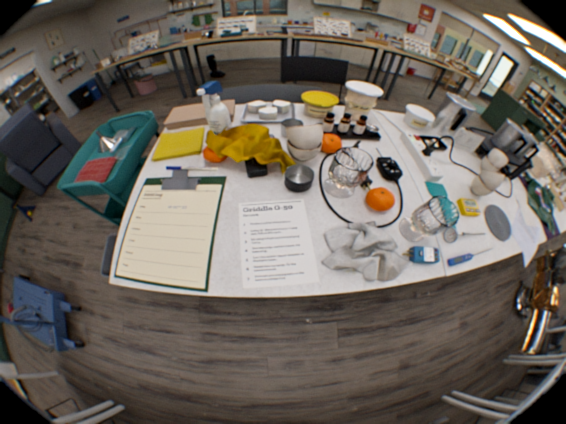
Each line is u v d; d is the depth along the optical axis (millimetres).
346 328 894
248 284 362
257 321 920
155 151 532
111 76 2909
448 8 1099
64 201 1288
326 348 834
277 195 469
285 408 601
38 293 674
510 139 495
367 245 371
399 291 995
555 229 404
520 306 727
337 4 1718
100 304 879
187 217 431
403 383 644
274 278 369
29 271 881
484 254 381
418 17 1698
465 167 546
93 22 1200
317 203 459
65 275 942
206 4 1676
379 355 786
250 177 487
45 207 1246
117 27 1662
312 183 488
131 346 759
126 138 613
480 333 747
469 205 443
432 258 361
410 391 593
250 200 461
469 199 453
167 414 479
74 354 601
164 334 838
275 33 1482
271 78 2402
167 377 675
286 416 560
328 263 375
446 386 545
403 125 654
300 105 687
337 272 376
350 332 880
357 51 2593
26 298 616
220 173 502
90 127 1936
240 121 624
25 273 858
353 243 402
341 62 989
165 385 636
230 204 454
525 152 517
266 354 816
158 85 2490
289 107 648
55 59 1084
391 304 955
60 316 678
